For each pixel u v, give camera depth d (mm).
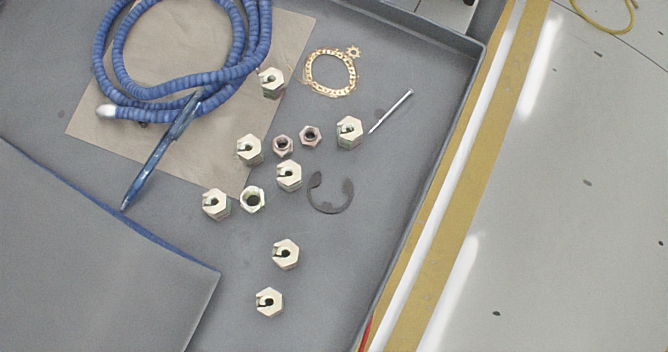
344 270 500
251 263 500
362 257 503
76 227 490
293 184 499
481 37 556
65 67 555
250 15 557
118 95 530
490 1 526
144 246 458
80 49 561
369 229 511
